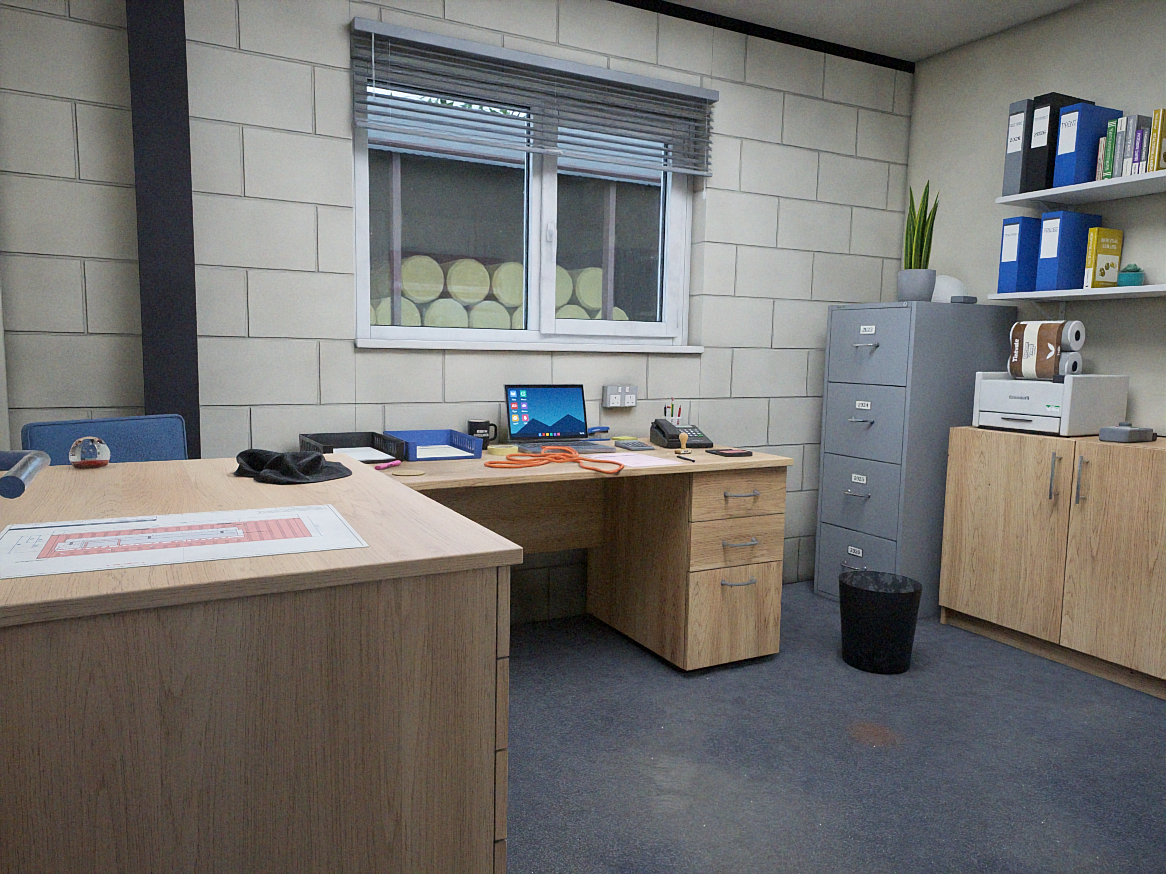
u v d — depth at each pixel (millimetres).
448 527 1174
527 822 1970
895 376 3412
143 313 2517
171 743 905
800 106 3743
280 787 965
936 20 3533
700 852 1869
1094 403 3077
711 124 3529
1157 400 3153
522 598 3334
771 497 2921
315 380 2868
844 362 3649
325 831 995
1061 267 3210
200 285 2672
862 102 3912
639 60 3335
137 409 2625
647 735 2417
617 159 3287
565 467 2601
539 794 2092
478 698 1073
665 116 3534
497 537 1119
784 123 3710
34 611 823
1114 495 2838
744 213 3658
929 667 2991
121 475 1570
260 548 1034
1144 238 3177
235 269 2715
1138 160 3026
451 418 3115
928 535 3489
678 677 2843
